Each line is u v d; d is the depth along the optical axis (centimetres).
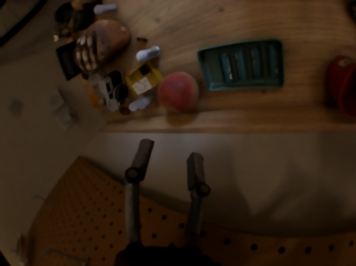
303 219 8.7
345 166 9.4
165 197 17.9
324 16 7.9
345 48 8.7
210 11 15.7
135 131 38.6
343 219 5.6
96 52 19.4
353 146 10.1
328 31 9.1
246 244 8.2
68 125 40.9
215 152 21.7
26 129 24.6
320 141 14.3
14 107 18.5
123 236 11.8
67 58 23.1
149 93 33.2
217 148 22.3
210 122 26.1
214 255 8.3
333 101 15.3
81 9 15.9
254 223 11.0
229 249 8.3
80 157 37.7
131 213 6.4
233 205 13.7
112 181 21.2
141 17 19.7
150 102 36.0
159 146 29.0
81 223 14.4
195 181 10.2
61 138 39.6
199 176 10.7
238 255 7.6
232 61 19.7
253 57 17.1
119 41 20.5
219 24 16.8
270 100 22.0
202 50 20.4
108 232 12.6
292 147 16.2
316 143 14.5
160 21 19.5
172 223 12.2
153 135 34.1
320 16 8.4
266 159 16.8
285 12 11.2
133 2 17.4
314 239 5.4
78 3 13.4
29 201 20.4
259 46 16.5
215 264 7.5
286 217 9.9
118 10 19.3
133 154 30.4
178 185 19.0
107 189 19.8
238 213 12.7
